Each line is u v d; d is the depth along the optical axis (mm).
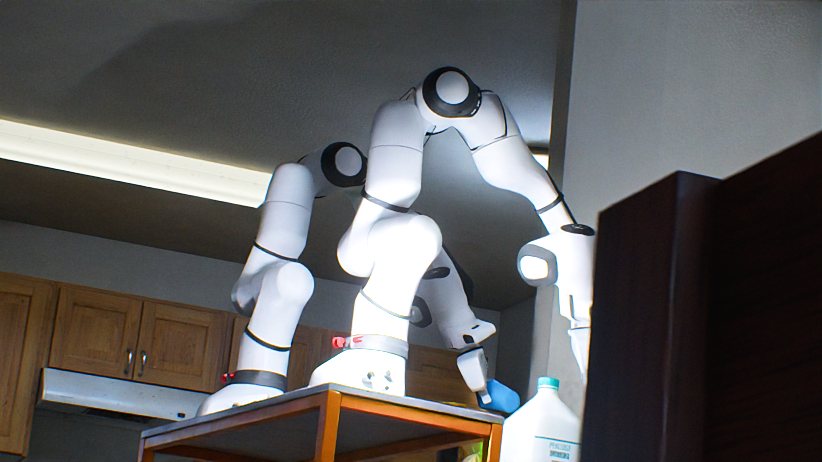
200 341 8161
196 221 8031
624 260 502
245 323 8245
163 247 8512
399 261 3646
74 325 7986
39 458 8136
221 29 5846
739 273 466
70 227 8336
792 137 5055
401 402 3471
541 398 3764
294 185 4227
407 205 3783
